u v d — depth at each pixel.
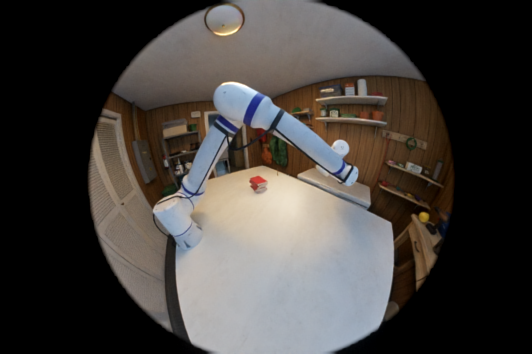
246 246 0.416
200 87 0.876
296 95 1.368
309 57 0.500
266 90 1.410
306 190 0.909
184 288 0.153
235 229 0.513
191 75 0.546
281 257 0.363
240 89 0.179
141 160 0.643
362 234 0.384
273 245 0.425
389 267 0.145
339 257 0.310
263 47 0.408
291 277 0.272
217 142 0.351
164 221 0.249
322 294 0.182
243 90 0.182
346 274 0.225
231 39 0.258
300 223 0.551
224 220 0.572
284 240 0.450
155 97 0.525
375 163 0.812
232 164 4.515
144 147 0.707
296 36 0.259
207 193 0.874
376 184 0.849
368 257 0.251
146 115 0.671
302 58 0.536
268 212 0.656
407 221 0.456
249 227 0.533
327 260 0.314
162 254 0.600
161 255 0.573
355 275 0.204
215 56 0.408
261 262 0.341
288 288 0.229
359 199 0.674
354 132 0.925
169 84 0.484
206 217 0.579
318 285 0.220
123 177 0.334
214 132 0.326
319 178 1.113
